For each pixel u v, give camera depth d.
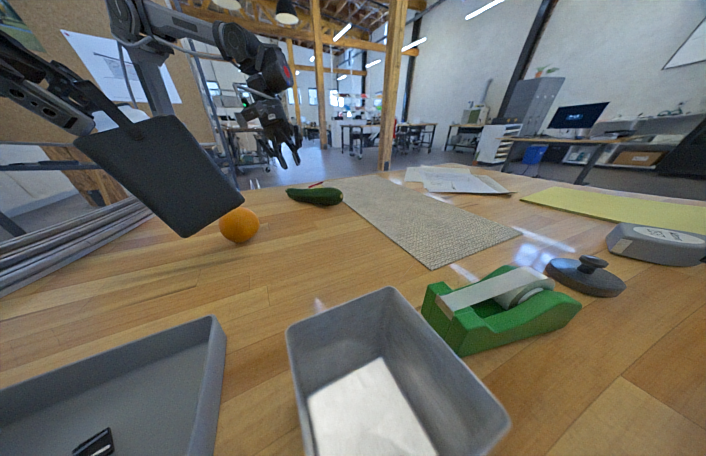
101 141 0.203
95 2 1.147
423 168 0.934
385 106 4.102
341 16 9.806
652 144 4.180
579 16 4.668
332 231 0.419
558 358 0.198
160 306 0.255
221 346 0.192
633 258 0.334
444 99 7.642
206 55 0.492
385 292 0.150
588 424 0.161
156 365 0.192
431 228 0.419
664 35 3.993
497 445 0.148
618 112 4.419
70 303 0.266
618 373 0.191
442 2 6.616
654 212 0.464
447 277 0.294
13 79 0.187
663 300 0.263
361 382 0.176
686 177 3.645
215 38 0.458
